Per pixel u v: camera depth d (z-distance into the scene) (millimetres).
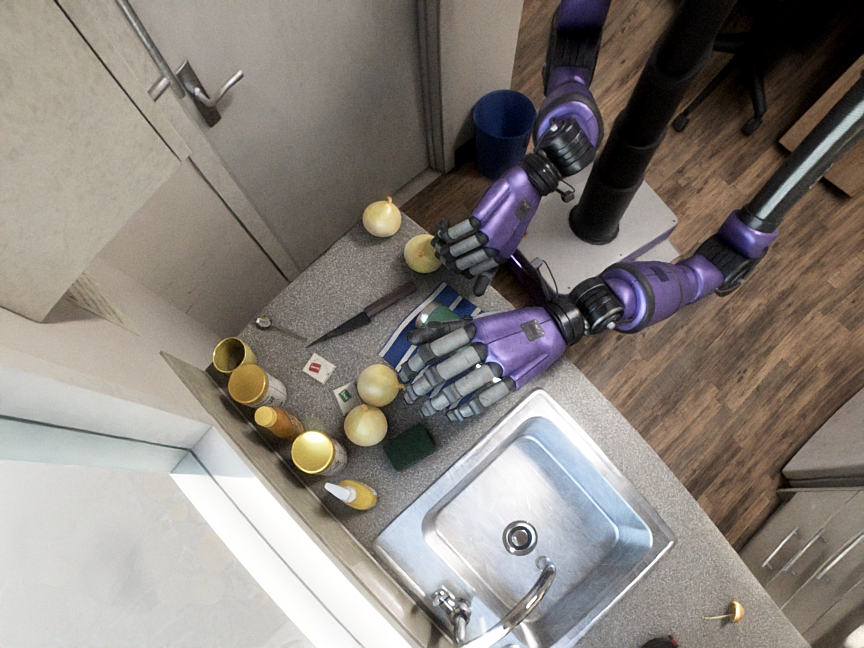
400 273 1016
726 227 829
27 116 360
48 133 374
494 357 722
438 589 943
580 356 1848
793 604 1178
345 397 1020
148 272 1236
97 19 736
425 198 1923
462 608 921
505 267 1835
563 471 1140
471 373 736
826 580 1126
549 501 1144
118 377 614
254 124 1140
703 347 1783
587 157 726
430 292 1008
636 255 1611
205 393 929
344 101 1282
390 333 1018
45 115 366
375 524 1020
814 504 1442
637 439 956
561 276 1585
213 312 1641
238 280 1598
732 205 1759
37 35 340
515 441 1153
